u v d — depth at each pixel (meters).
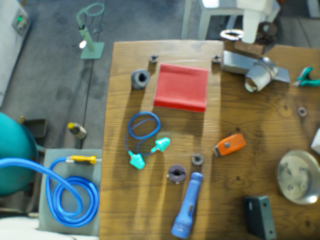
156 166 0.528
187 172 0.520
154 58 0.651
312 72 0.626
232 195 0.495
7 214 1.046
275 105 0.582
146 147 0.547
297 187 0.481
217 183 0.508
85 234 0.696
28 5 2.108
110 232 0.470
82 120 1.533
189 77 0.615
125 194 0.504
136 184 0.513
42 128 1.515
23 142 1.021
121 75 0.630
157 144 0.531
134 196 0.502
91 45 1.681
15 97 1.635
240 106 0.583
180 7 1.964
